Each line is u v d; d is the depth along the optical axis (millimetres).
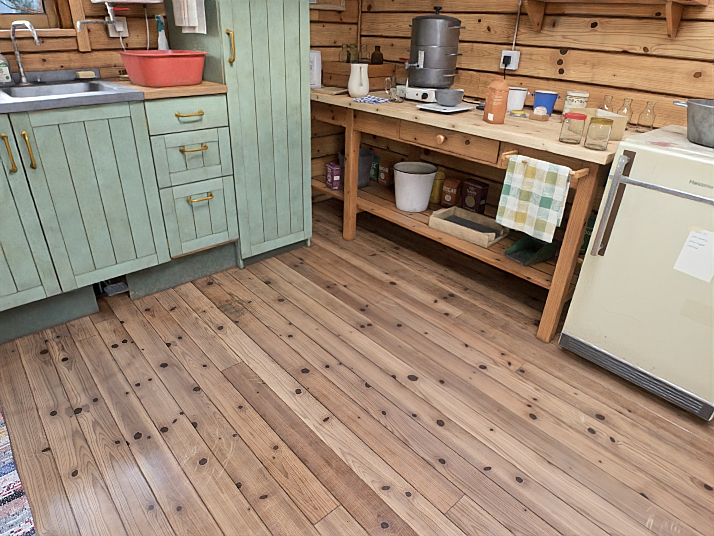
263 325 1896
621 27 1816
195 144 1898
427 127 1986
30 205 1566
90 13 1923
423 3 2493
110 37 2012
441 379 1637
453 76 2239
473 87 2423
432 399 1546
